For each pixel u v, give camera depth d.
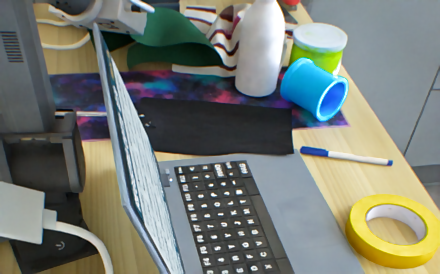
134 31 0.809
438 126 1.679
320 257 0.667
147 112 0.871
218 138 0.850
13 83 0.477
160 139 0.837
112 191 0.756
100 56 0.562
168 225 0.616
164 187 0.747
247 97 0.937
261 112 0.904
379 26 1.392
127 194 0.419
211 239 0.679
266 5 0.833
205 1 1.209
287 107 0.920
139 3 0.705
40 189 0.583
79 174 0.574
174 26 0.937
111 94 0.528
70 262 0.662
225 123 0.878
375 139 0.866
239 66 0.911
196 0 1.211
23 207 0.469
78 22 0.773
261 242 0.679
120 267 0.660
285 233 0.694
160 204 0.610
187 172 0.771
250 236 0.687
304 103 0.875
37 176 0.568
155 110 0.891
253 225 0.699
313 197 0.744
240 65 0.907
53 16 1.128
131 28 0.795
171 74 0.981
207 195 0.738
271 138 0.853
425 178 1.939
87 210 0.727
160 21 0.943
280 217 0.714
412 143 1.717
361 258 0.686
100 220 0.715
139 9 0.755
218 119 0.885
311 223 0.708
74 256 0.662
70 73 0.970
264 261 0.658
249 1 1.218
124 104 0.602
